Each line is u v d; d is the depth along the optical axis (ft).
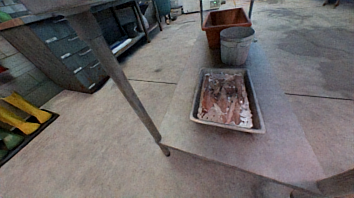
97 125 3.345
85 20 0.763
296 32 5.092
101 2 4.417
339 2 5.995
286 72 3.458
